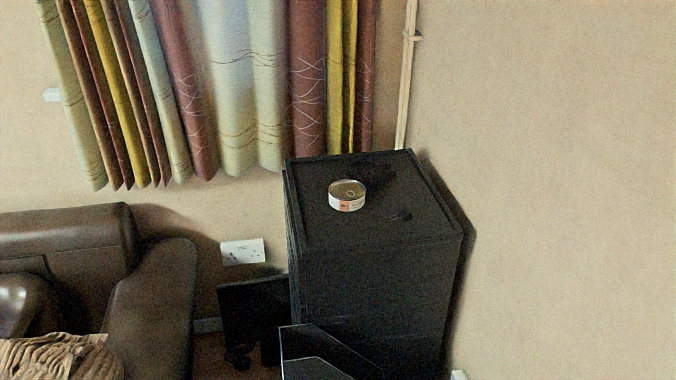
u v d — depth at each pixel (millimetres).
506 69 904
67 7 1155
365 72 1393
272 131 1440
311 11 1261
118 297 1414
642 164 607
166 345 1278
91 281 1457
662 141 574
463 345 1236
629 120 621
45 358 1102
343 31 1346
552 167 792
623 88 626
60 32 1197
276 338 1936
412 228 1080
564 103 746
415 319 1189
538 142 824
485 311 1090
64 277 1440
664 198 578
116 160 1414
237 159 1469
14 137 1410
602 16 650
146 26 1206
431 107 1298
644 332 630
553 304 826
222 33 1267
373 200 1165
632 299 645
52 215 1445
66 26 1156
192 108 1341
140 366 1210
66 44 1224
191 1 1248
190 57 1285
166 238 1614
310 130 1459
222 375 1810
